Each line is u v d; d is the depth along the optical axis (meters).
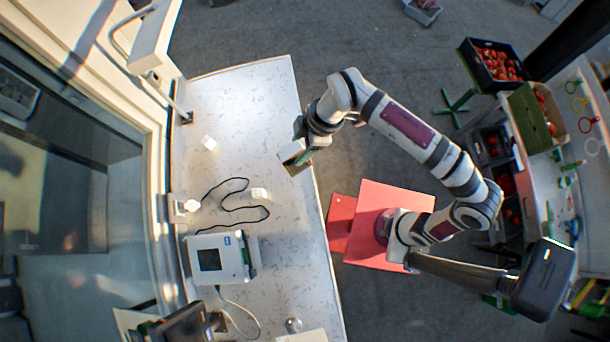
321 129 0.375
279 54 2.152
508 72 1.211
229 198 0.883
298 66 2.104
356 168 1.832
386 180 1.802
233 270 0.679
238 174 0.908
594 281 1.134
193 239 0.705
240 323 0.747
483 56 1.200
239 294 0.781
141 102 0.706
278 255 0.824
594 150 0.616
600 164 0.574
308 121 0.390
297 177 0.901
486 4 2.624
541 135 0.777
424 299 1.530
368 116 0.296
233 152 0.932
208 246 0.700
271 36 2.231
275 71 1.036
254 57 2.152
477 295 1.494
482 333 1.367
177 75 1.035
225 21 2.345
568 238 0.753
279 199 0.880
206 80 1.037
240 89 1.014
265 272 0.806
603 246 0.509
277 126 0.959
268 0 2.435
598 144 0.548
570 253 0.125
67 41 0.288
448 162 0.258
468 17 2.432
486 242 1.403
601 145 0.526
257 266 0.763
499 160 1.378
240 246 0.713
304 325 0.747
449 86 2.048
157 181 0.799
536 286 0.140
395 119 0.283
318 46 2.174
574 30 0.712
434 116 1.952
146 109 0.741
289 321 0.712
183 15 2.459
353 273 1.618
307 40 2.200
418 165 1.830
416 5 2.219
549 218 0.743
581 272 0.632
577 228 0.722
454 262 0.413
